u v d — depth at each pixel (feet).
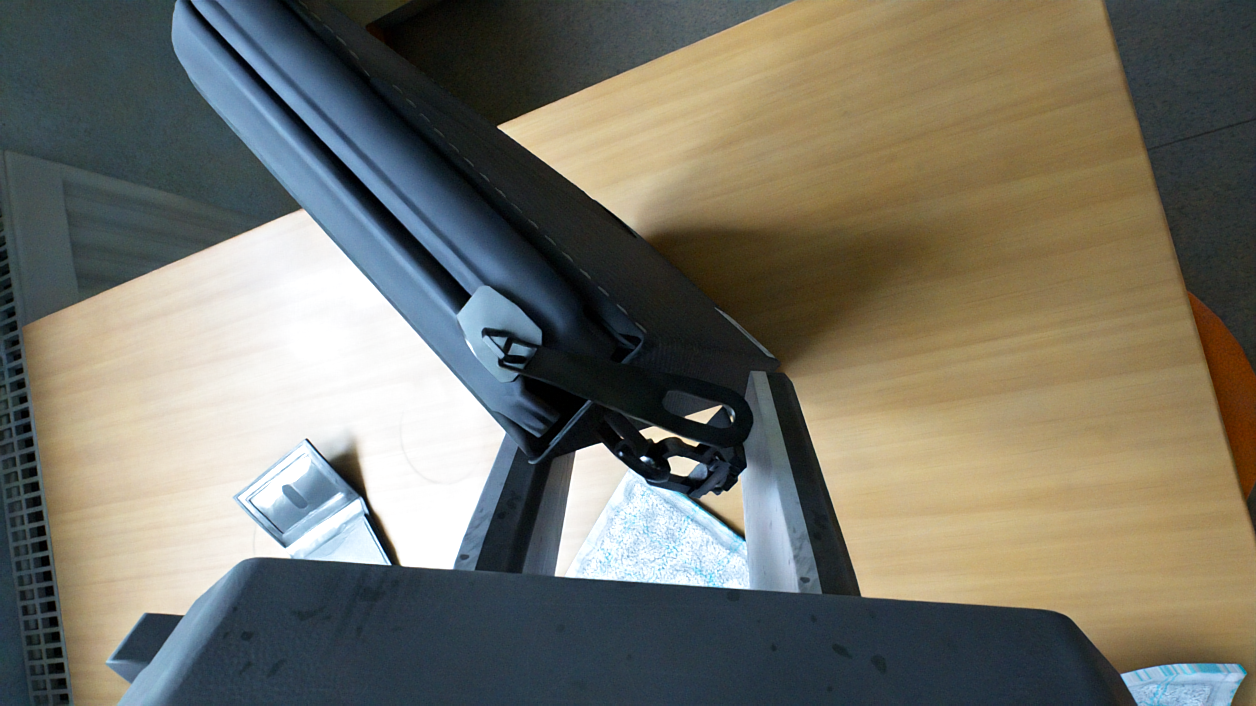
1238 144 2.653
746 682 0.176
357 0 3.660
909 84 0.873
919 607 0.197
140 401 1.454
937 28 0.861
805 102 0.923
